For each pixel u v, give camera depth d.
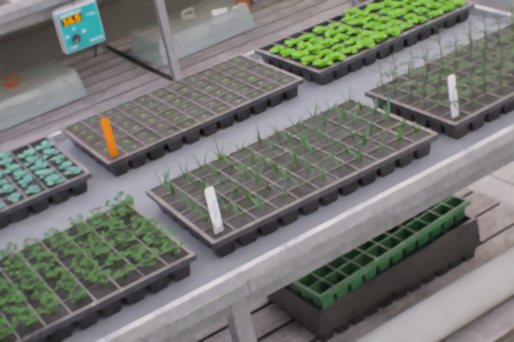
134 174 2.104
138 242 1.746
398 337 2.154
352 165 1.850
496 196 3.266
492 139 1.886
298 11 4.598
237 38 4.418
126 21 4.847
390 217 1.796
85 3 3.622
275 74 2.339
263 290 1.726
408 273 2.391
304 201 1.767
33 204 2.005
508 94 1.995
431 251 2.412
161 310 1.580
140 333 1.564
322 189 1.784
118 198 2.017
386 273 2.346
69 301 1.613
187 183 1.915
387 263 2.353
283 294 2.383
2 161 2.167
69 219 1.821
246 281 1.660
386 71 2.344
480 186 3.345
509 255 2.331
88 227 1.782
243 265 1.654
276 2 4.790
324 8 4.560
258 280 1.667
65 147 2.309
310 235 1.701
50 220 1.987
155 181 2.054
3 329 1.522
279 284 1.742
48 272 1.667
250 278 1.656
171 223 1.878
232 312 1.698
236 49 4.289
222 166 1.952
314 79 2.347
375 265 2.307
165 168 1.904
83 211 1.995
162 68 4.256
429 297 2.259
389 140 1.913
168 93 2.366
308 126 2.037
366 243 2.408
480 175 1.949
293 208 1.758
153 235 1.713
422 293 2.428
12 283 1.696
